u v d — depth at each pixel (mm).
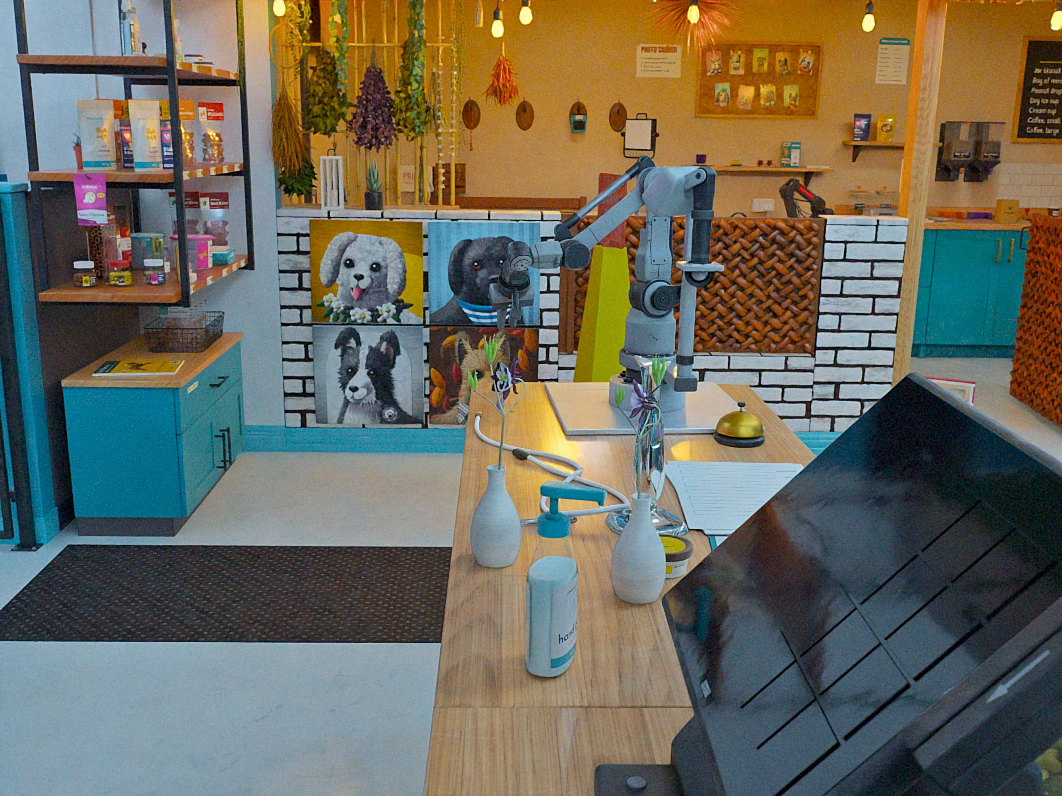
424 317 4818
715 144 7358
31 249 3674
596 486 1579
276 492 4382
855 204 7279
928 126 4691
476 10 4556
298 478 4560
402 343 4815
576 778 874
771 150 7378
